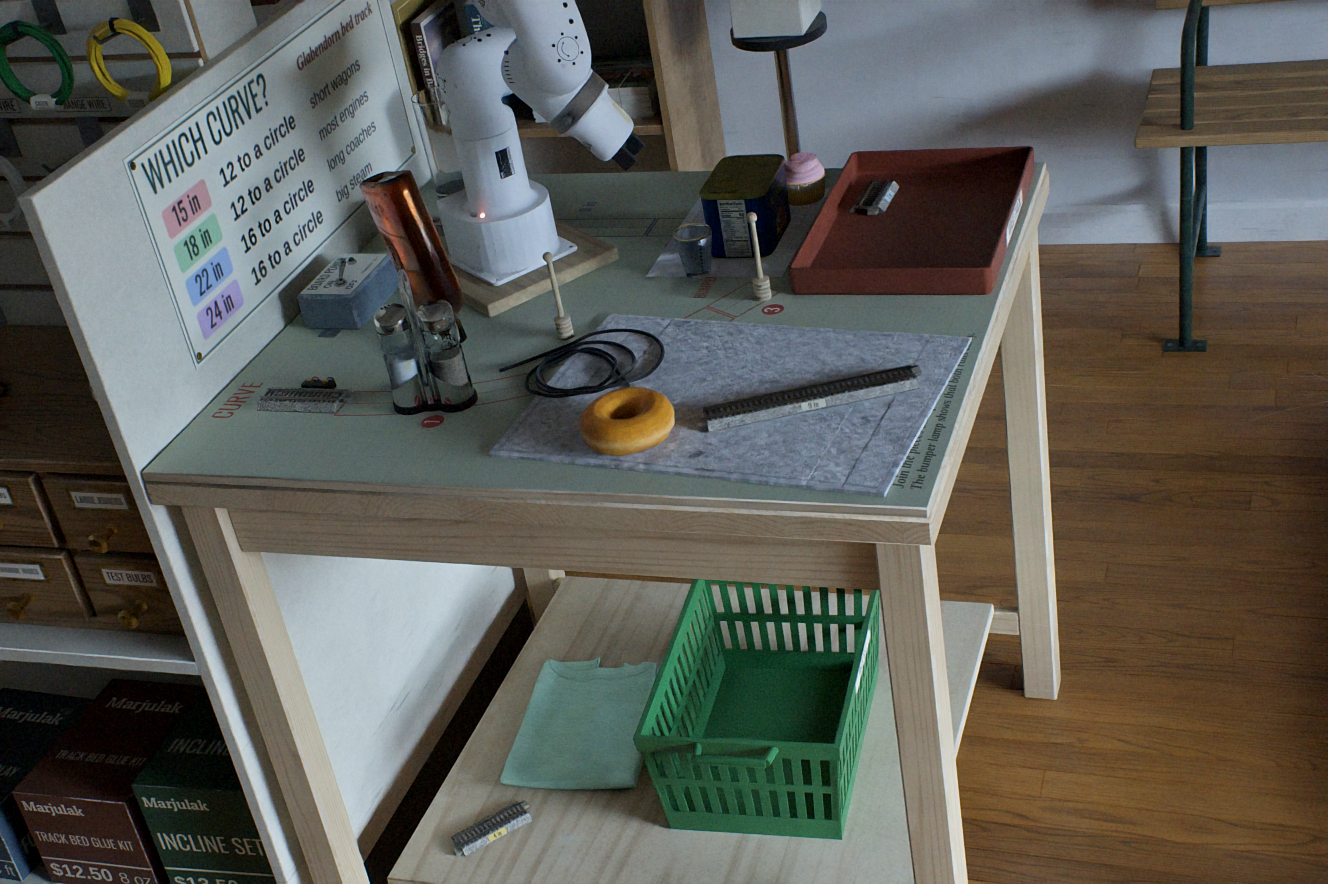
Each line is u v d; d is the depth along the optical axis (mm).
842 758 2233
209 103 2092
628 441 1825
